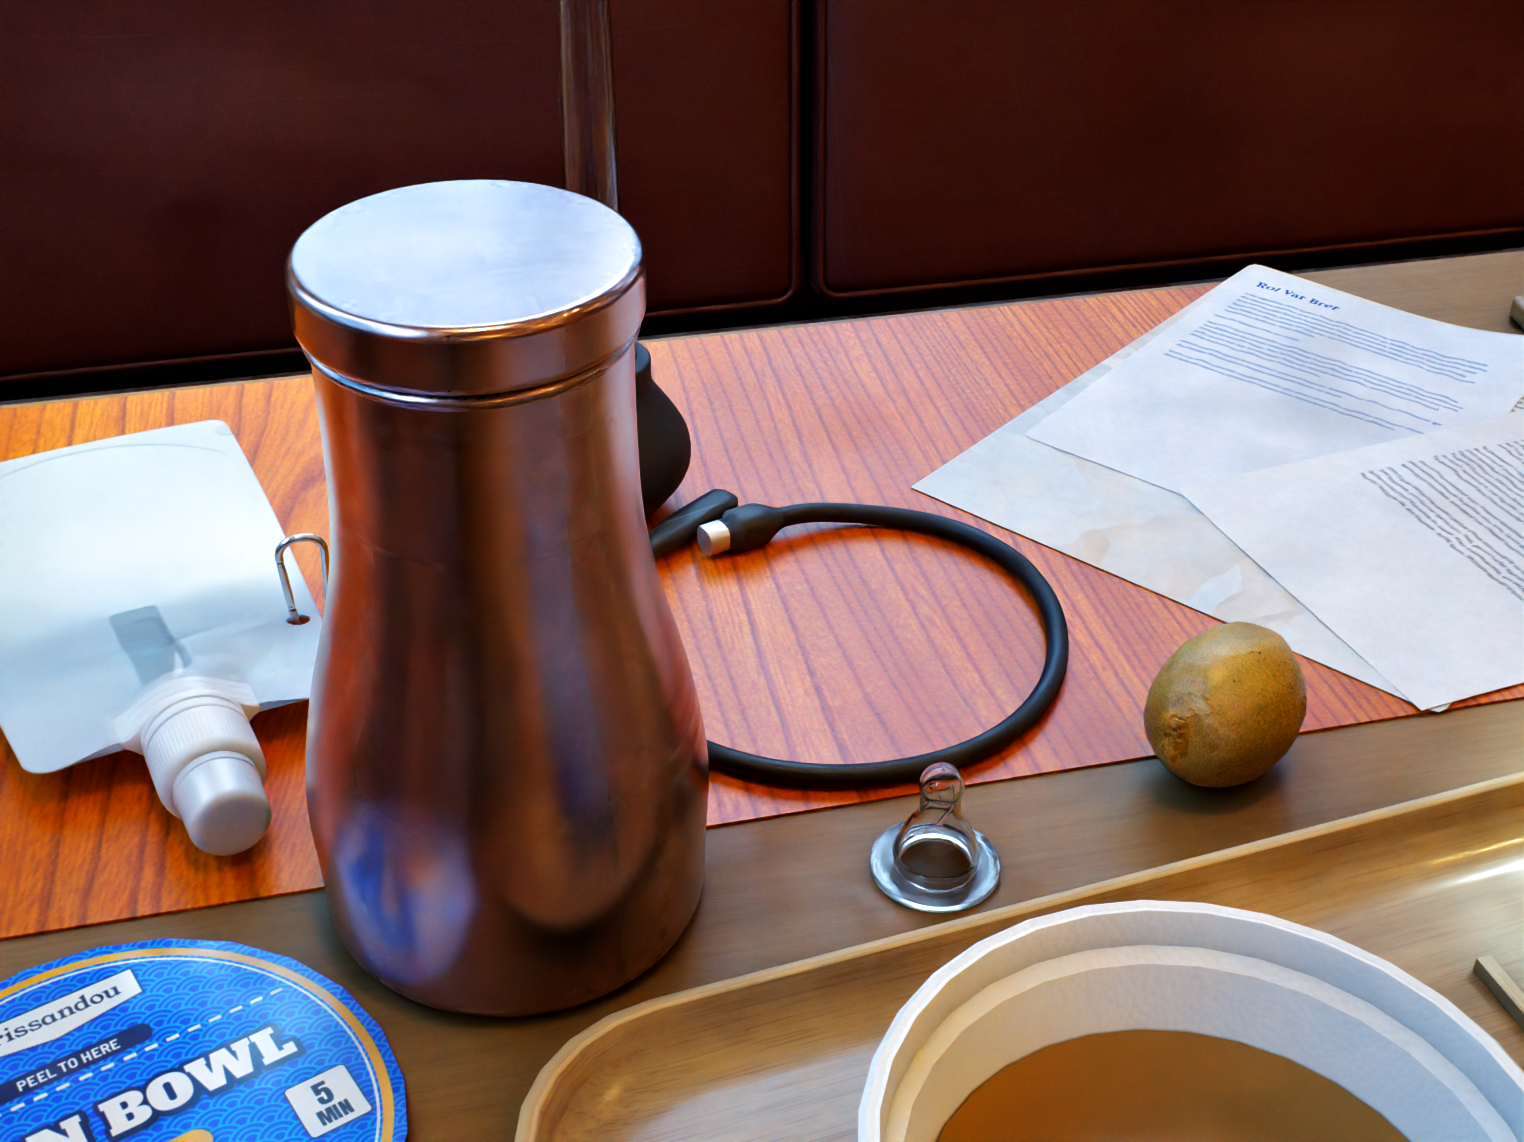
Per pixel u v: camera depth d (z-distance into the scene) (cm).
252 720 59.2
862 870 53.9
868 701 60.4
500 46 120.1
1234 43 133.0
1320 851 52.9
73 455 72.4
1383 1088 40.6
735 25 123.5
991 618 64.3
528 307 39.1
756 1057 47.3
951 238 134.8
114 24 114.3
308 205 121.6
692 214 129.0
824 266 134.2
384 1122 45.9
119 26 114.5
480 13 119.0
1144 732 59.2
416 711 43.9
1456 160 141.5
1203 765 54.8
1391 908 52.2
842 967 48.5
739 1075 46.9
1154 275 148.8
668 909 49.4
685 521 67.5
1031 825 55.6
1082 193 135.8
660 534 66.7
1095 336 82.5
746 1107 46.1
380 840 45.8
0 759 57.4
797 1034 47.9
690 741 48.3
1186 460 73.3
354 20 117.7
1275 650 55.5
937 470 72.5
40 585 65.0
